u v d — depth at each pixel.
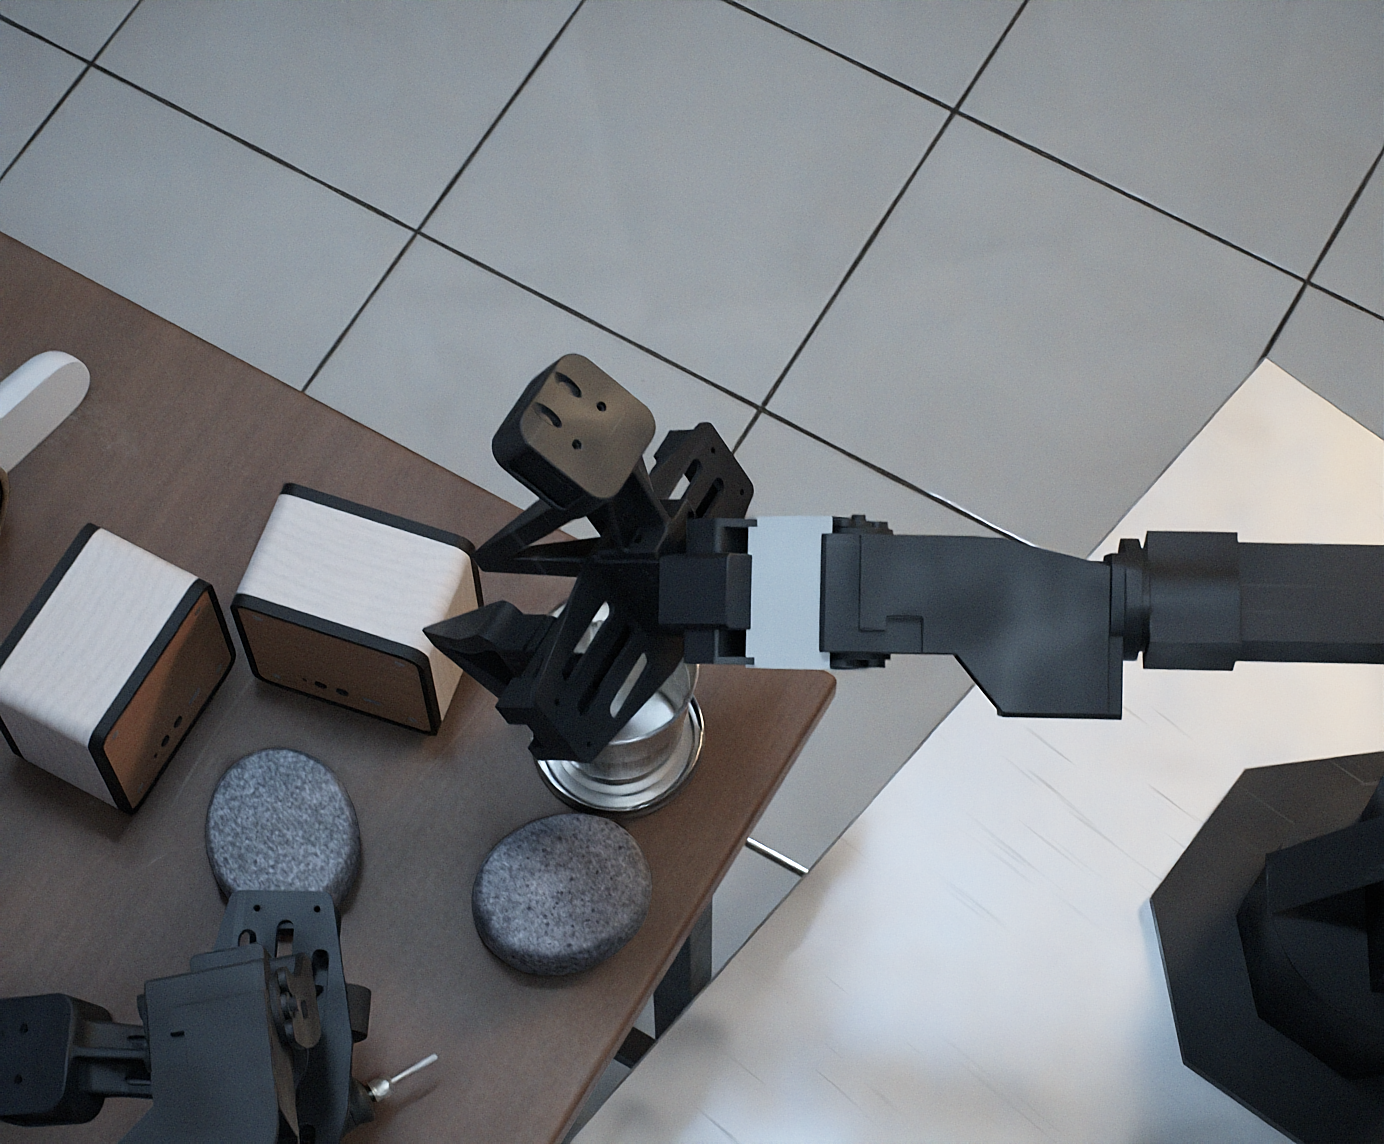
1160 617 1.151
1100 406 2.320
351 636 1.349
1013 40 2.451
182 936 1.390
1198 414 2.317
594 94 2.433
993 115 2.423
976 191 2.396
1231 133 2.416
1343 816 1.497
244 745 1.427
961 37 2.453
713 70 2.441
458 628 1.259
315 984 1.264
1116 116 2.423
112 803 1.402
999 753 1.599
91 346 1.511
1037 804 1.587
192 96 2.433
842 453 2.305
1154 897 1.558
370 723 1.431
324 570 1.362
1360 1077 1.518
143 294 2.362
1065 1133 1.518
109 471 1.484
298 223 2.386
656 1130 1.520
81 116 2.426
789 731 1.429
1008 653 1.150
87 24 2.461
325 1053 1.239
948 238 2.379
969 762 1.597
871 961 1.554
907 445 2.308
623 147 2.413
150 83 2.438
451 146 2.414
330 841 1.375
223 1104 1.105
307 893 1.263
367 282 2.365
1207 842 1.569
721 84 2.436
